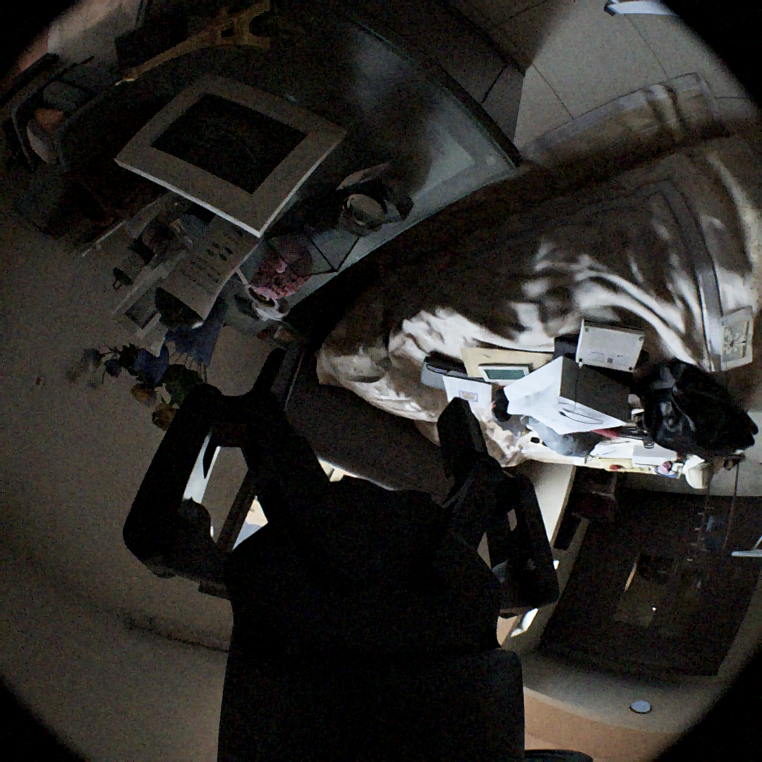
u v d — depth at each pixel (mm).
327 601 57
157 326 1428
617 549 2733
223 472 1620
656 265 419
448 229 1167
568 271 617
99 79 422
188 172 194
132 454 1318
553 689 1593
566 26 219
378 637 53
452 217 1114
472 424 133
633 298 475
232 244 414
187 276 374
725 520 1434
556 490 2295
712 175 220
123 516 1238
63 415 1073
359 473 1979
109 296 1248
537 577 78
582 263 576
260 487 91
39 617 465
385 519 81
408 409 1591
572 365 746
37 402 963
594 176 621
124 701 434
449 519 84
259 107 202
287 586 57
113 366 730
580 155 593
